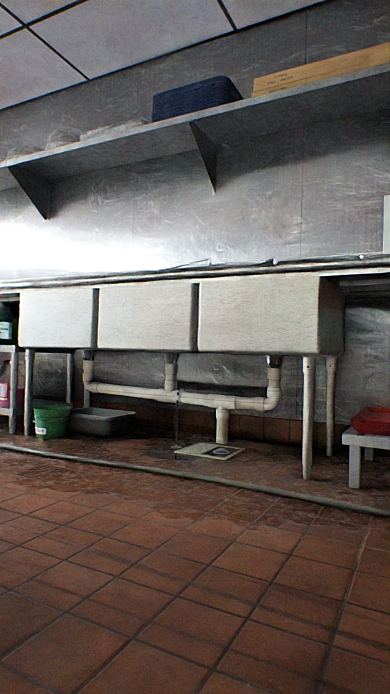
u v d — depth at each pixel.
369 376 2.401
